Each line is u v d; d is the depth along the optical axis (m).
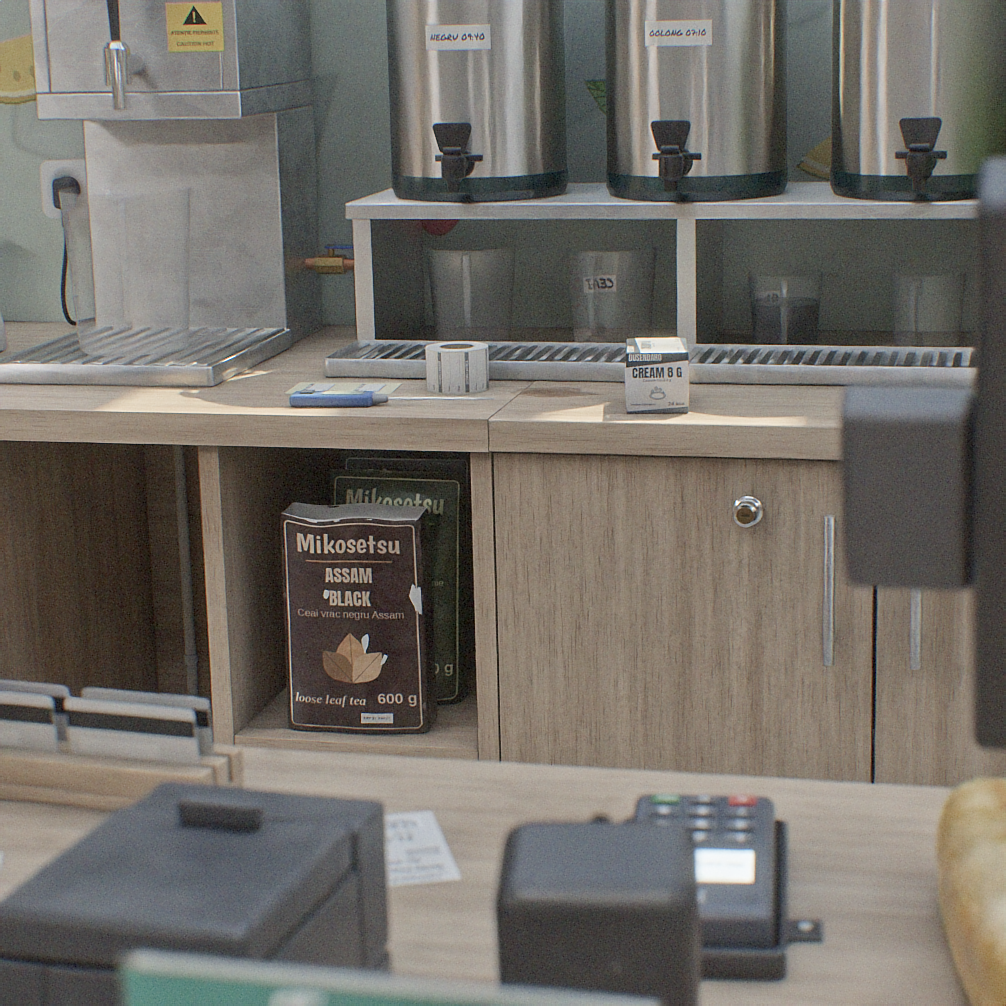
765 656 2.510
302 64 3.073
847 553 0.875
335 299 3.220
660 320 3.117
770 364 2.796
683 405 2.505
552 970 0.868
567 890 0.858
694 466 2.479
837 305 3.056
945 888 1.096
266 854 0.973
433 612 2.751
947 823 1.140
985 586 0.855
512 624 2.571
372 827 1.031
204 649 3.375
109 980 0.915
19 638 2.929
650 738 2.563
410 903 1.190
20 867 1.253
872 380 2.637
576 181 3.100
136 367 2.761
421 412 2.554
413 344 2.913
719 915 1.090
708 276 2.915
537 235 3.130
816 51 2.985
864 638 2.479
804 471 2.451
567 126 3.085
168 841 0.991
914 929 1.142
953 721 2.477
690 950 0.864
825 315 3.063
